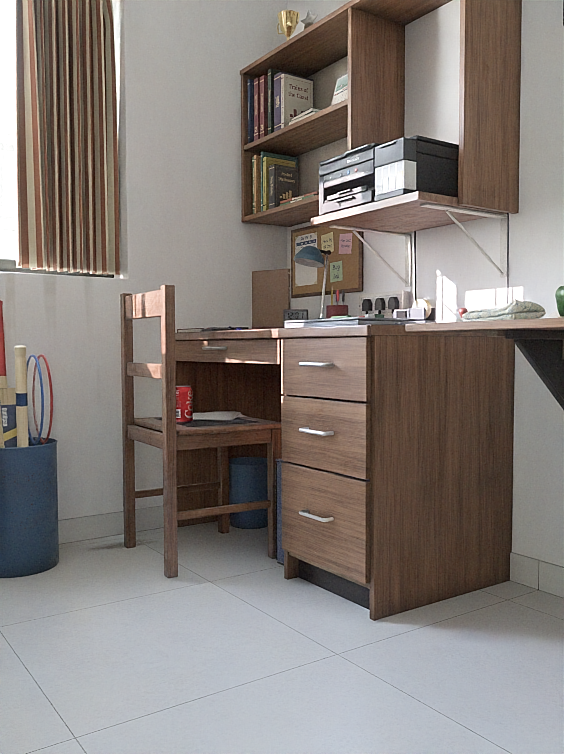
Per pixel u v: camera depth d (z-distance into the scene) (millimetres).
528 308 1541
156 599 1937
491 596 1953
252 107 2797
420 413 1841
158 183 2646
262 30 2873
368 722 1300
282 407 2055
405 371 1804
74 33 2475
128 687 1436
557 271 1931
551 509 1971
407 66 2373
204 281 2774
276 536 2249
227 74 2792
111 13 2532
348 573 1829
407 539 1834
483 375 1975
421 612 1837
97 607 1879
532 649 1611
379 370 1753
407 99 2378
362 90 2280
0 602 1918
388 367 1770
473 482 1971
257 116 2742
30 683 1455
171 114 2664
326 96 2725
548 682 1452
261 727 1284
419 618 1796
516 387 2054
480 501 1992
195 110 2720
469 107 1890
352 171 2052
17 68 2410
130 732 1269
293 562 2106
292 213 2662
